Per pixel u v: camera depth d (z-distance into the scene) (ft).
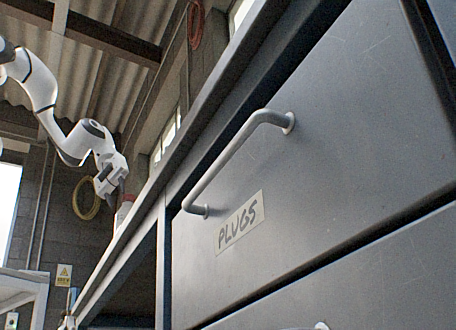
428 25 0.982
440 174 0.799
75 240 13.605
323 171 1.135
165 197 2.459
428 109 0.849
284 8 1.456
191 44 8.913
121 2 10.625
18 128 14.179
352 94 1.076
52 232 13.304
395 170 0.903
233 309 1.549
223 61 1.717
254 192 1.483
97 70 13.437
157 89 11.803
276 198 1.339
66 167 14.545
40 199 13.548
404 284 0.834
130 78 13.791
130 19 11.830
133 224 2.964
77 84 13.911
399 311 0.834
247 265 1.444
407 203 0.859
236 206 1.600
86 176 14.506
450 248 0.755
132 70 13.514
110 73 13.675
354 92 1.070
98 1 11.177
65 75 13.407
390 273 0.870
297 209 1.220
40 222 13.230
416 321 0.795
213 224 1.778
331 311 1.017
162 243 2.349
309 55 1.295
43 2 10.413
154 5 11.496
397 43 0.958
